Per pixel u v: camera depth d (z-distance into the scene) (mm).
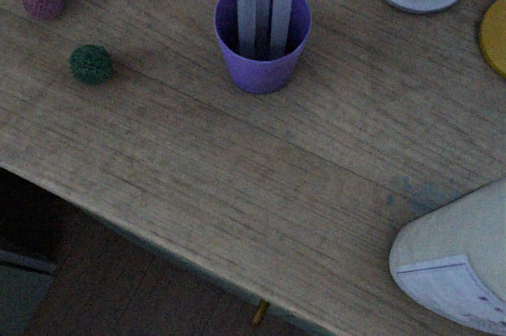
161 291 1168
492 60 375
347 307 331
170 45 380
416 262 271
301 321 705
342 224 346
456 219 222
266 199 349
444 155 360
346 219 347
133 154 357
